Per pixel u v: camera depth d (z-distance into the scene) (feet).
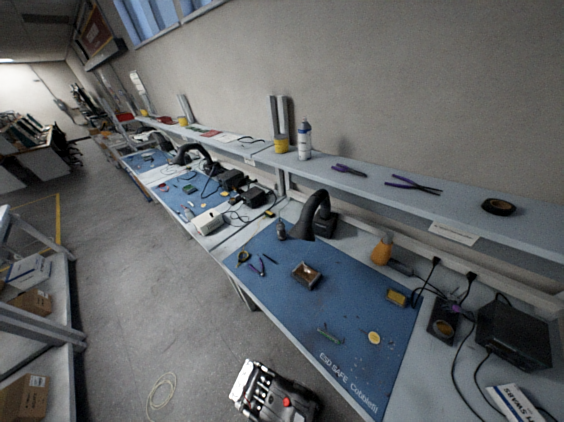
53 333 4.525
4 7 7.714
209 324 5.296
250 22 3.064
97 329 5.517
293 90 3.177
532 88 1.593
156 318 5.585
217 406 3.990
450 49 1.780
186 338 5.076
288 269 3.130
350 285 2.804
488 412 1.741
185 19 4.007
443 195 1.965
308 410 3.292
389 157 2.675
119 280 6.808
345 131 2.923
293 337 2.355
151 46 5.840
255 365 4.210
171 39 4.885
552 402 1.755
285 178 4.338
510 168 1.922
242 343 4.847
